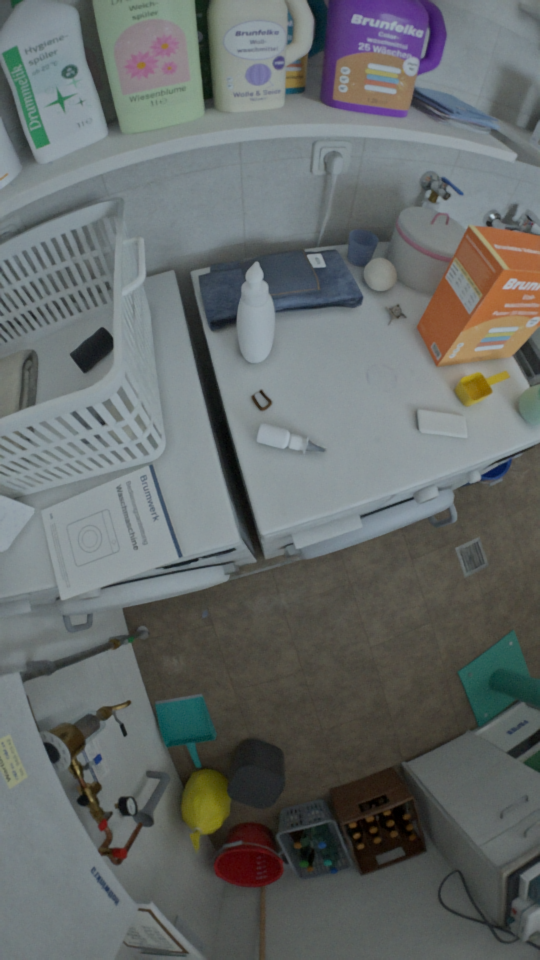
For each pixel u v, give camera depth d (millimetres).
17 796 244
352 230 715
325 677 1286
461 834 555
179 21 144
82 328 607
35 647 707
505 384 581
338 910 542
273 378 571
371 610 1377
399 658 1307
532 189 597
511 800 584
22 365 518
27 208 417
